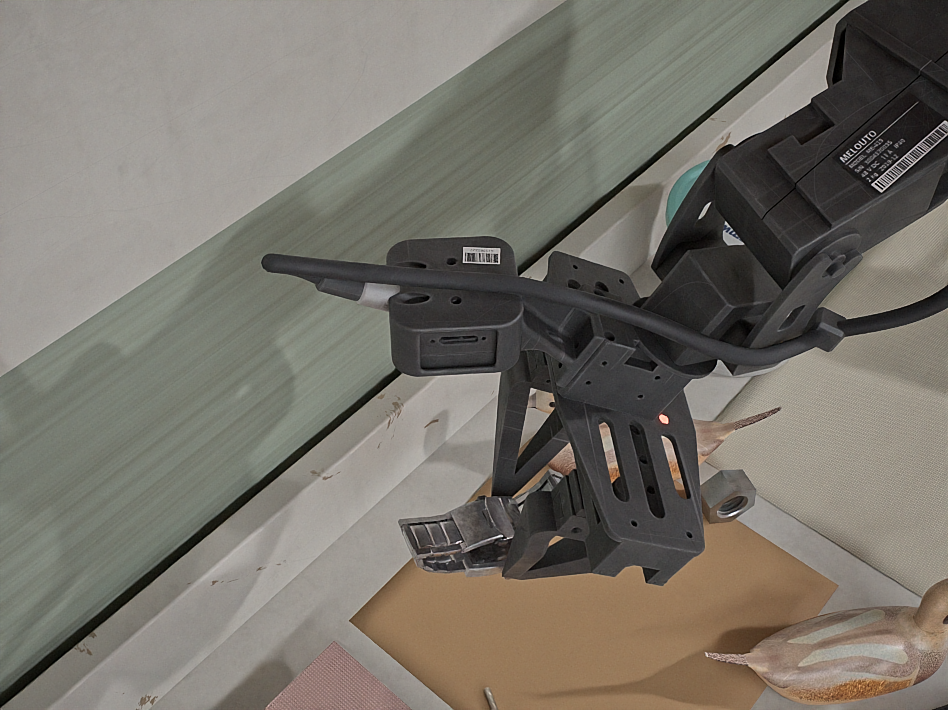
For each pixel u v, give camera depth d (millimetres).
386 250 582
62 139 388
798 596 623
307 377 587
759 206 360
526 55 589
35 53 363
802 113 370
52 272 416
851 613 580
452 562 498
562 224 729
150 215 439
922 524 653
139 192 428
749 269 408
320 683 566
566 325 406
